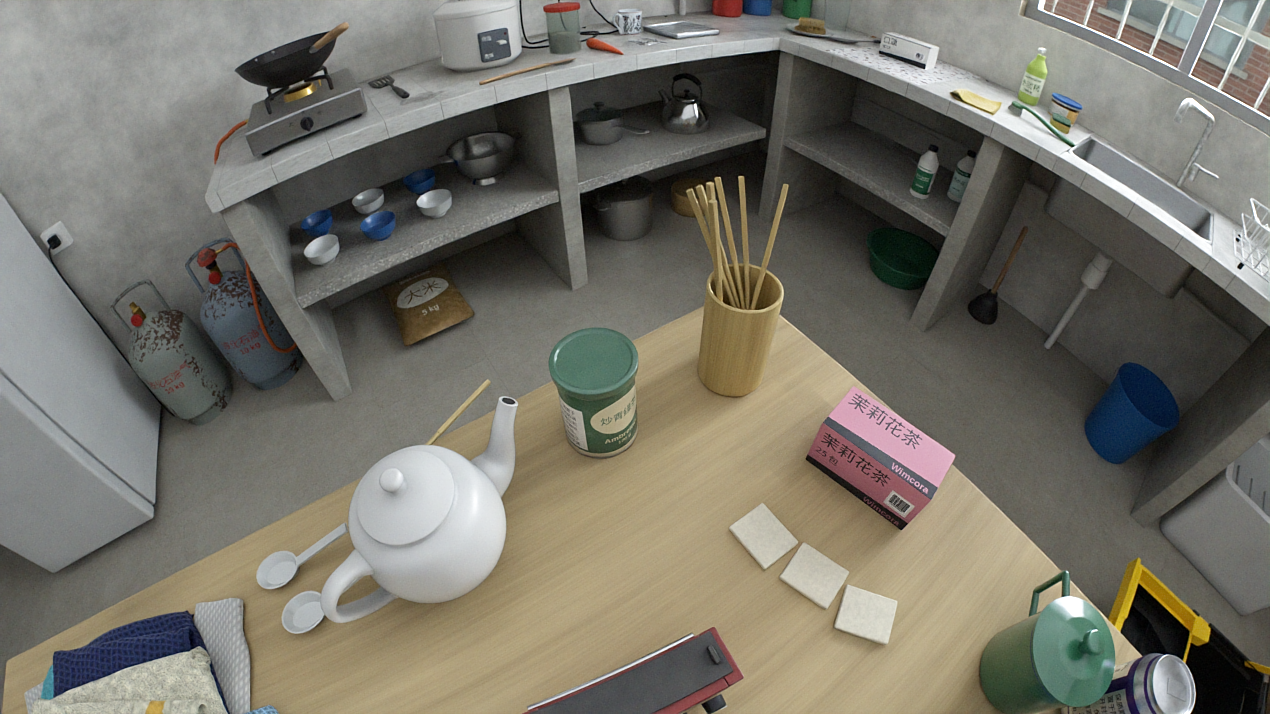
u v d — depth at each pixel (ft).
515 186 5.186
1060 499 3.863
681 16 5.936
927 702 1.097
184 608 1.247
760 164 8.371
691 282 6.136
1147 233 2.876
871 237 6.254
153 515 3.723
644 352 2.057
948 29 4.776
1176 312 3.710
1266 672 1.742
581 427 1.596
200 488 4.143
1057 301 5.149
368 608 1.212
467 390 5.052
